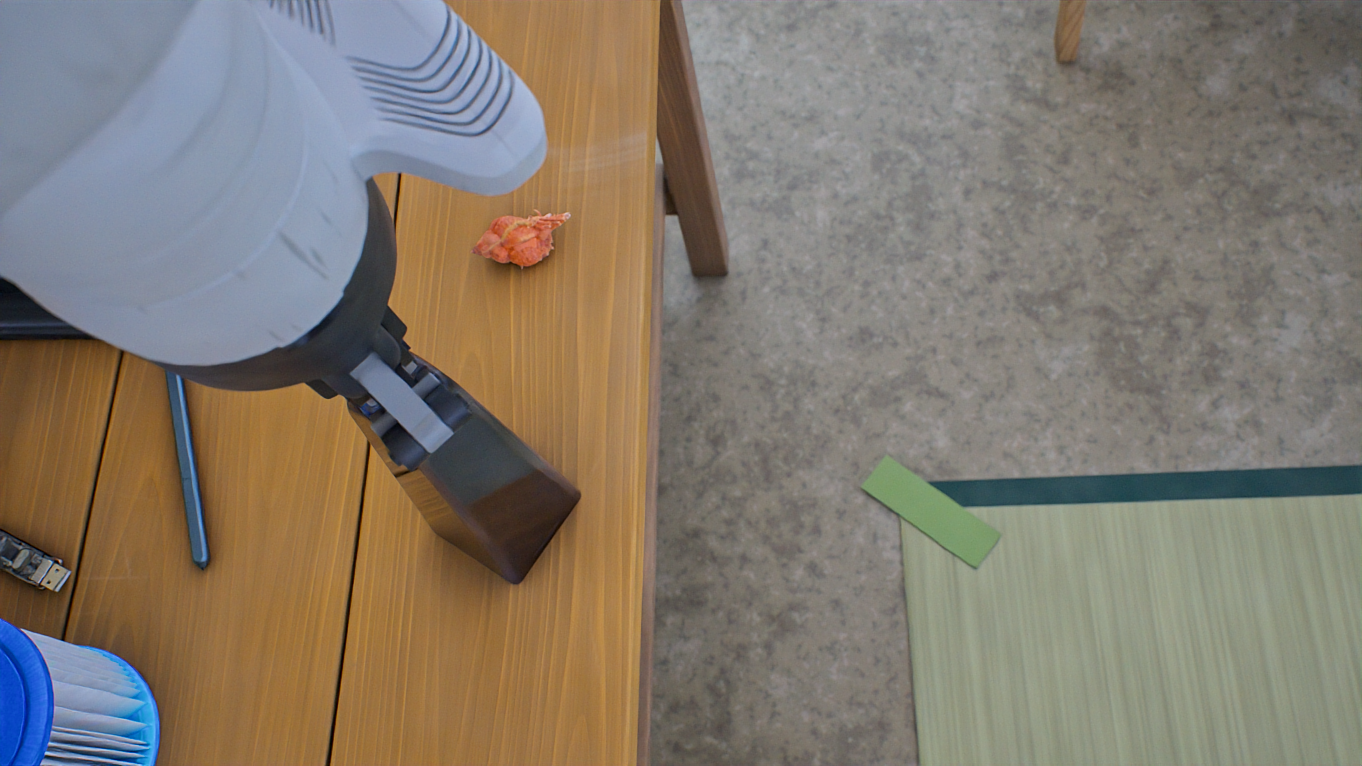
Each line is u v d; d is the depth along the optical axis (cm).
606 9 78.7
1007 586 136.1
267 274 26.5
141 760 64.3
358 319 32.9
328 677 65.2
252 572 67.7
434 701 64.1
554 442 68.5
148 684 66.2
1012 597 135.6
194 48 20.5
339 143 28.2
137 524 69.5
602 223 73.1
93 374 73.2
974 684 132.8
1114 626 133.5
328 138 27.4
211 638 66.7
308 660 65.6
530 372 70.2
